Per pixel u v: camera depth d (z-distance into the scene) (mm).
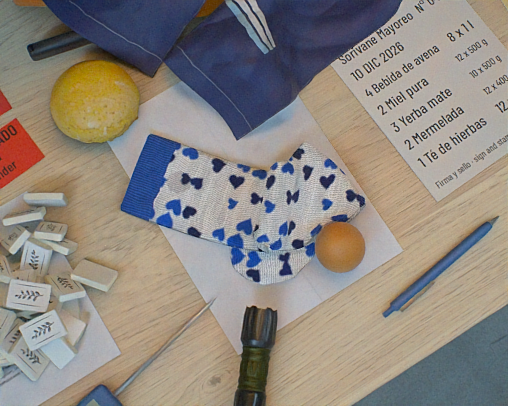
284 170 806
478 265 834
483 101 872
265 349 792
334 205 829
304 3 894
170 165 853
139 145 866
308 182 832
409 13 895
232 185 847
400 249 838
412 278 831
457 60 882
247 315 798
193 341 820
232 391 809
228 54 828
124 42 868
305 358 815
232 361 815
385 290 829
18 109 878
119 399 809
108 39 864
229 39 829
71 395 810
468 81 877
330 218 819
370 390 808
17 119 875
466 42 887
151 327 824
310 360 815
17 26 899
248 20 832
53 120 874
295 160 821
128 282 834
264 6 840
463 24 892
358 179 855
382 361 813
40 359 805
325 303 827
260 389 785
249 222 831
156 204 844
